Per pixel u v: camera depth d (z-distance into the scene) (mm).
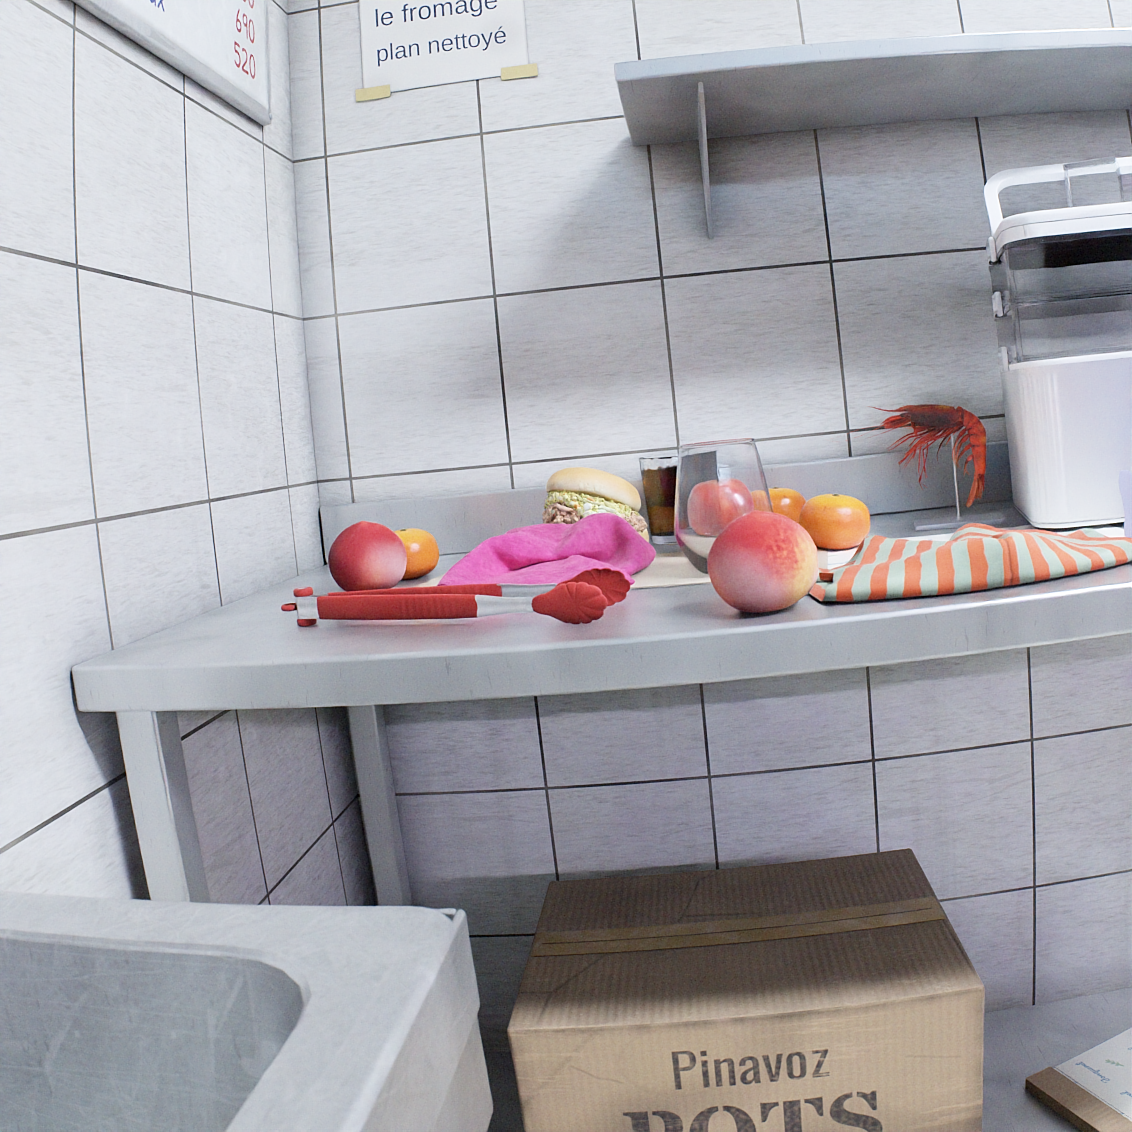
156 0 861
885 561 742
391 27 1228
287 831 1016
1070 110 1172
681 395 1212
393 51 1228
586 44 1216
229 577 969
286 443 1152
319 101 1236
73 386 730
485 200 1224
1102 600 635
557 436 1221
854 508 925
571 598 710
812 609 681
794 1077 767
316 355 1237
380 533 940
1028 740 1190
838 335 1201
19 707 617
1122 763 1182
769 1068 768
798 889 993
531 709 1224
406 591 791
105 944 354
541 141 1220
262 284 1120
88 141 767
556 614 715
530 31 1220
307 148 1237
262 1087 260
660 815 1216
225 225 1030
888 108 1129
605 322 1217
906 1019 764
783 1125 767
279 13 1211
